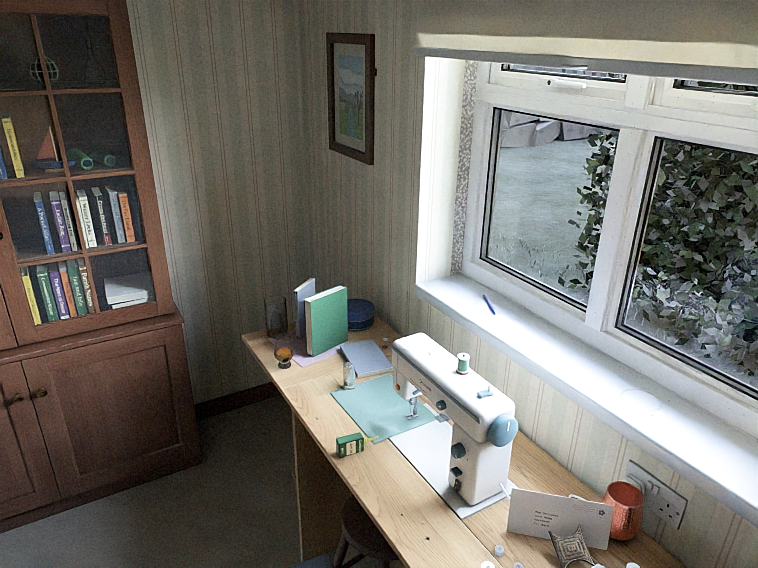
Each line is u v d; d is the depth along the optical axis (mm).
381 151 2007
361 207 2225
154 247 2113
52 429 2111
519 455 1529
